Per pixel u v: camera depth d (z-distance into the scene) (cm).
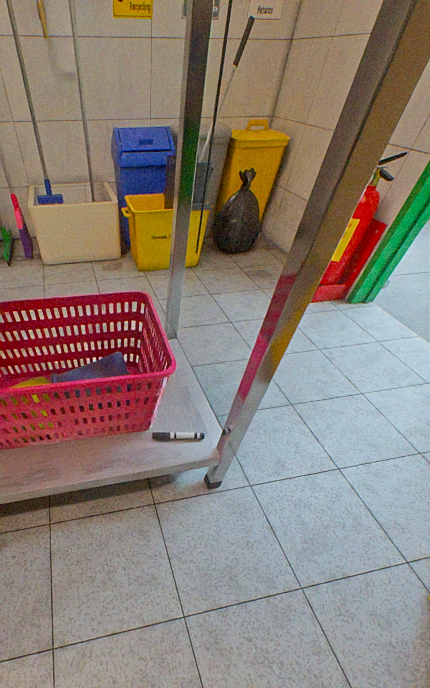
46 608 61.8
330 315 133.3
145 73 145.1
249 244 170.9
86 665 56.0
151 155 147.3
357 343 120.1
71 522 73.3
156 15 132.3
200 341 120.7
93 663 56.2
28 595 63.3
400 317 132.4
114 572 66.2
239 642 58.3
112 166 170.5
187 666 55.9
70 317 71.6
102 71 141.9
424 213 110.2
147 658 56.7
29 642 58.2
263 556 68.4
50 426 67.8
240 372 108.8
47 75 139.6
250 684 54.4
